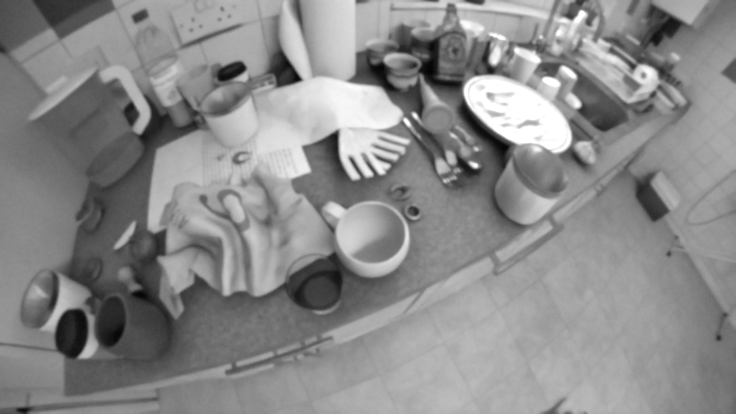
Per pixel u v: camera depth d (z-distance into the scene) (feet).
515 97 1.783
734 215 2.775
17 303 0.575
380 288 1.068
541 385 3.050
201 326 0.934
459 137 1.560
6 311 0.508
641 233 4.531
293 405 3.005
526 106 1.732
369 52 1.805
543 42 2.319
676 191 4.133
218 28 1.384
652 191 4.553
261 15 1.526
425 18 2.078
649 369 2.795
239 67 1.387
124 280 0.932
